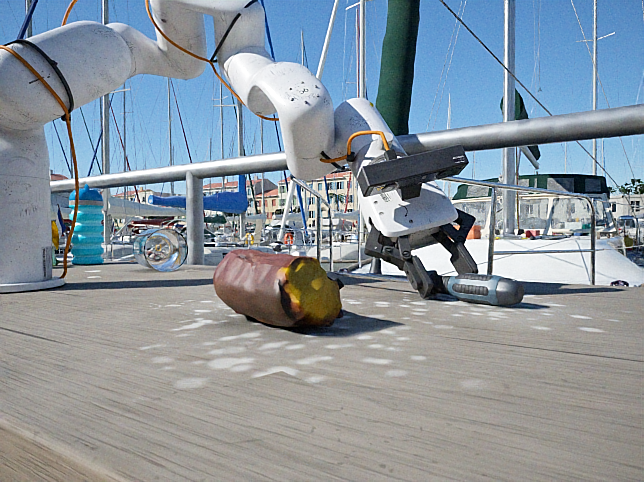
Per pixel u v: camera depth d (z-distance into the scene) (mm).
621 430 162
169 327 344
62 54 542
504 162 5665
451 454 146
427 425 168
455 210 501
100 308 434
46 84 523
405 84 2056
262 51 688
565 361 247
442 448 150
